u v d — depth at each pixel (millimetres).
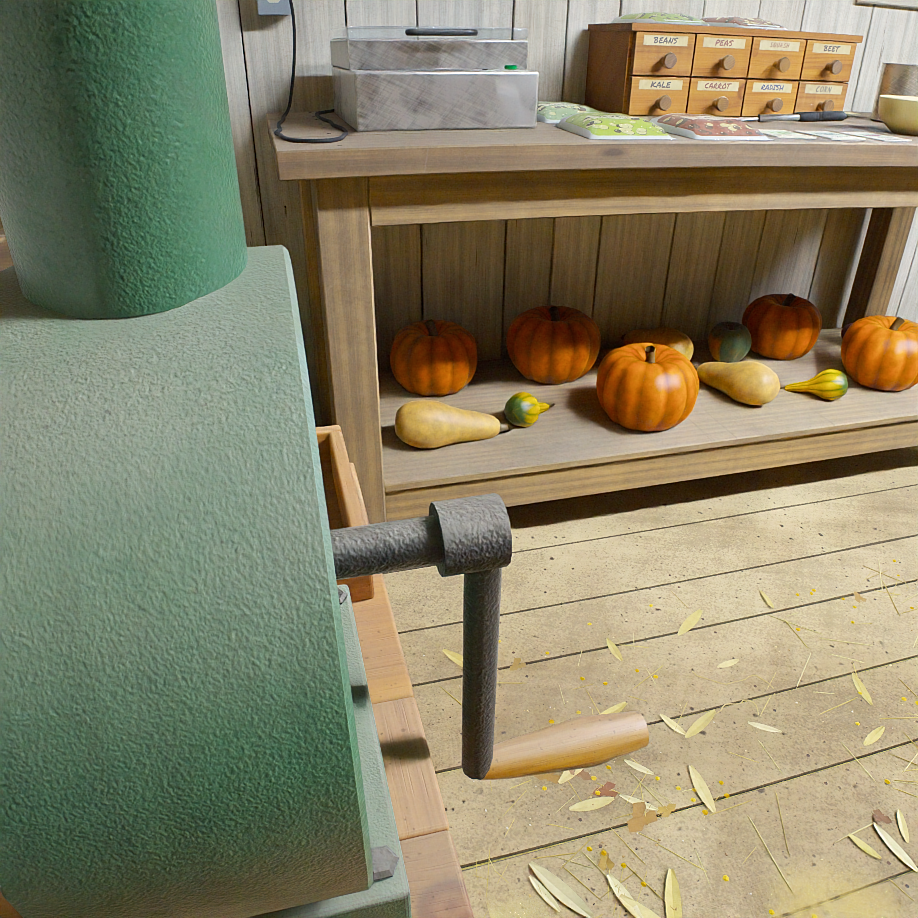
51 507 173
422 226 1868
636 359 1633
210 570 177
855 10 1856
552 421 1712
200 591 176
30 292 206
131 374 191
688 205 1317
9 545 169
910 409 1790
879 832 1047
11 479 173
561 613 1475
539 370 1835
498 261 1969
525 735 421
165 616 174
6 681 165
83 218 189
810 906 959
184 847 187
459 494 1540
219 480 183
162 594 174
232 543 179
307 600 182
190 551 177
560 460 1557
